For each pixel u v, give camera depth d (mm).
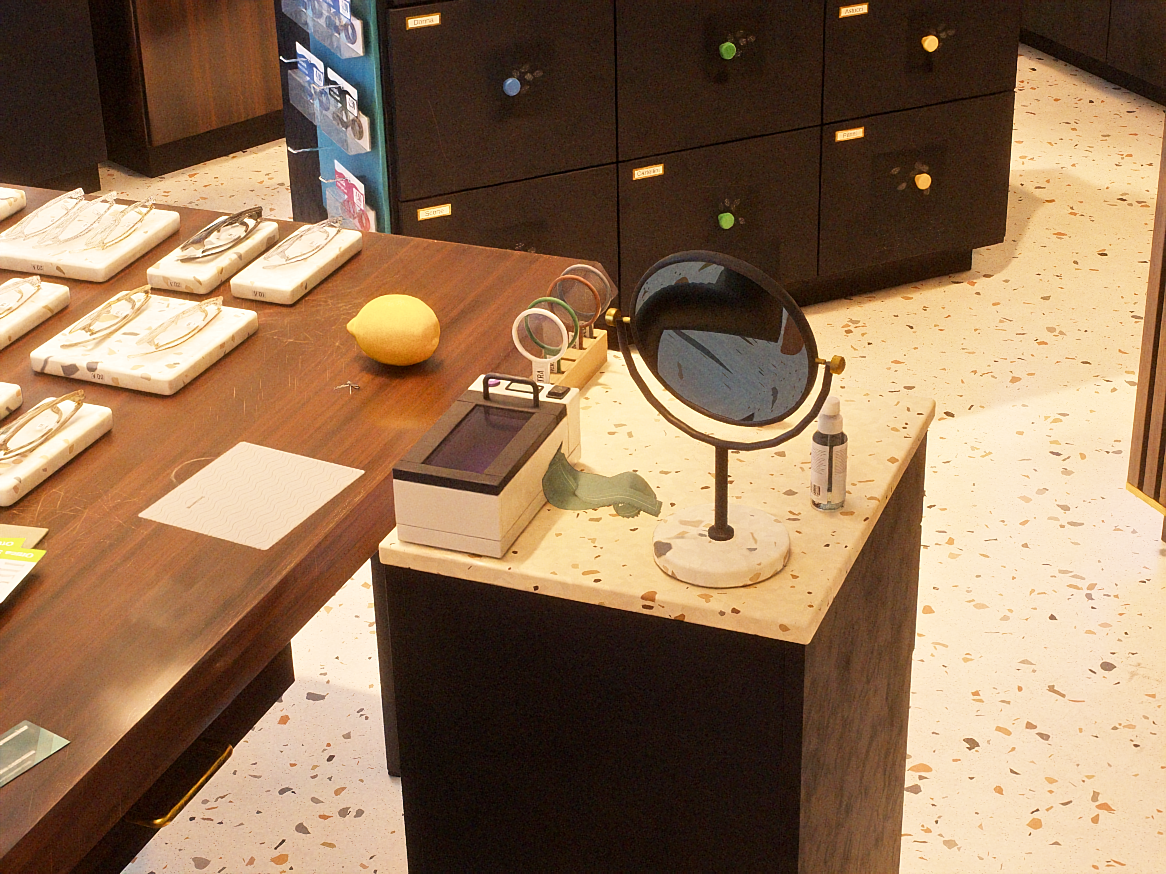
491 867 2113
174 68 4863
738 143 3943
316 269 2482
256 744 2972
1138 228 4578
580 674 1964
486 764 2055
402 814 2825
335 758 2939
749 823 1967
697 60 3832
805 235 4094
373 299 2456
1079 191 4779
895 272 4315
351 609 3281
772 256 4081
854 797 2163
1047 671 3088
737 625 1870
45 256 2534
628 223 3912
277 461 2109
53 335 2388
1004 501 3535
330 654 3171
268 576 1915
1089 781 2853
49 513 2026
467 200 3749
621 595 1903
